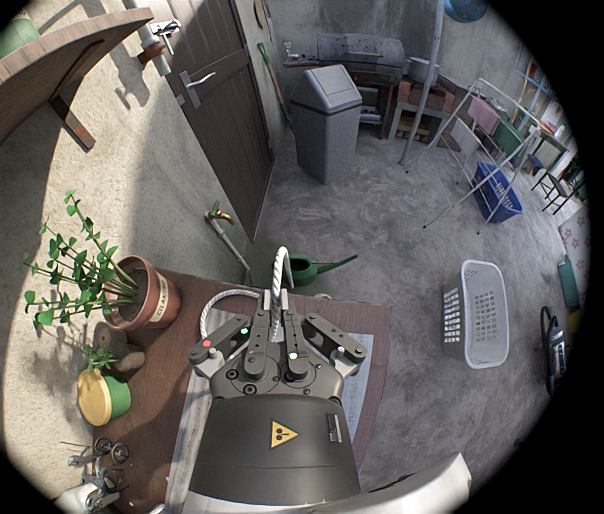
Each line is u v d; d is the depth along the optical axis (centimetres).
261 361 9.7
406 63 105.4
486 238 82.6
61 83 11.5
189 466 16.5
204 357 11.1
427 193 115.0
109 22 7.3
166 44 24.9
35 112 12.3
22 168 13.3
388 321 23.1
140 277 27.5
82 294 14.2
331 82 80.5
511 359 38.1
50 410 13.2
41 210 18.0
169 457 17.5
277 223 132.6
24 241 15.4
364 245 109.8
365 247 109.0
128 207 36.9
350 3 73.0
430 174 122.7
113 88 24.7
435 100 94.3
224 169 79.6
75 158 22.4
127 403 22.6
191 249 63.0
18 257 14.4
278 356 10.8
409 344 74.8
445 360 62.1
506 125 31.3
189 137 53.3
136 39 23.3
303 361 9.4
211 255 76.6
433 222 103.1
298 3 86.6
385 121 136.4
